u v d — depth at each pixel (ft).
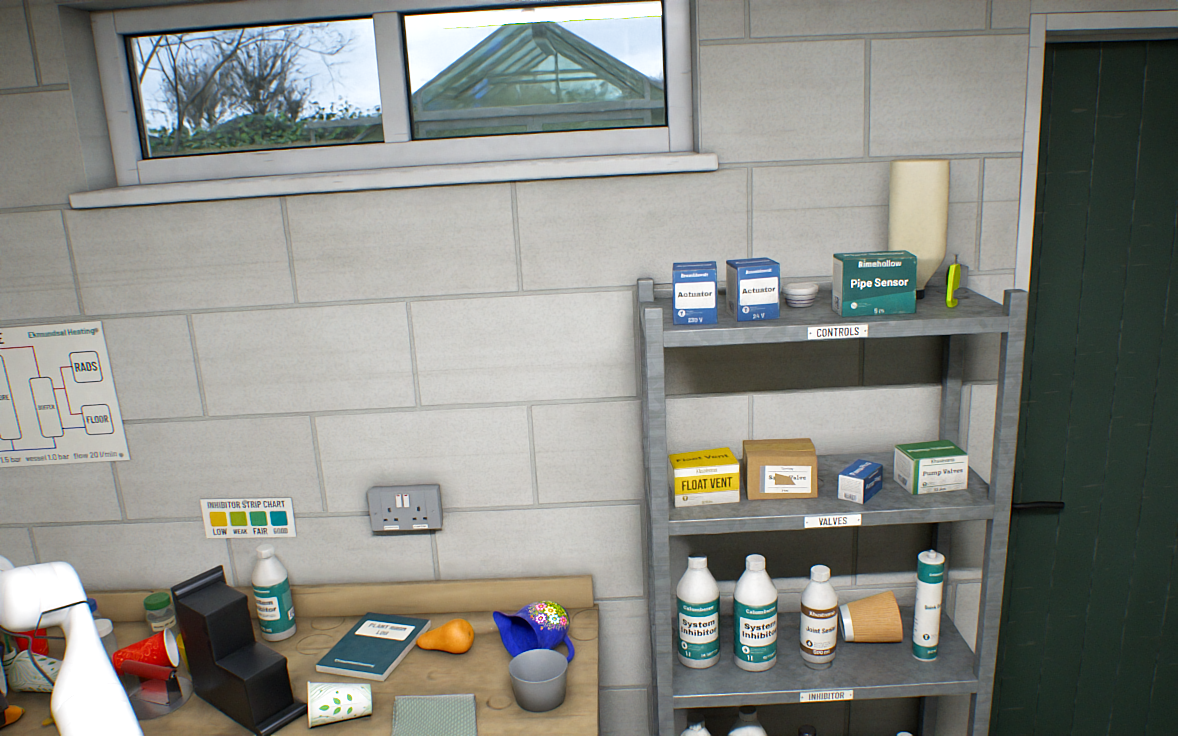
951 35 5.516
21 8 5.505
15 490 6.419
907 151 5.707
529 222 5.859
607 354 6.098
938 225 5.312
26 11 5.518
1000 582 5.452
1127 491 6.961
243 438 6.290
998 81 5.580
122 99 6.018
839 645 6.132
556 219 5.852
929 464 5.478
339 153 6.111
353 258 5.933
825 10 5.478
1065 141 6.234
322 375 6.155
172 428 6.275
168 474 6.371
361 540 6.494
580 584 6.490
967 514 5.336
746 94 5.624
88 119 5.829
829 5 5.470
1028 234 5.841
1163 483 6.940
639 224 5.855
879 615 5.999
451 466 6.332
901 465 5.633
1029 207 5.792
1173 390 6.729
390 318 6.042
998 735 7.592
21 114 5.686
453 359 6.118
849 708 6.852
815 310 5.369
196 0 5.793
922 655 5.889
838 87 5.605
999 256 5.884
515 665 5.556
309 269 5.956
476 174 5.695
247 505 6.418
